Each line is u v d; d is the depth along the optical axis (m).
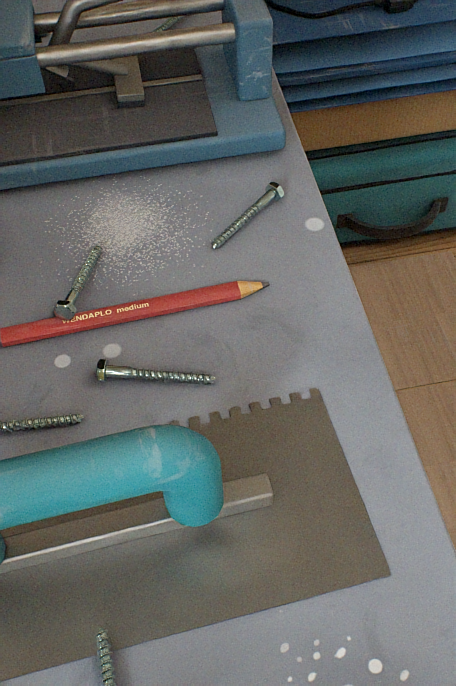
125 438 0.348
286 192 0.564
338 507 0.411
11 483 0.336
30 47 0.530
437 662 0.363
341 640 0.371
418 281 1.530
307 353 0.475
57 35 0.557
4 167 0.557
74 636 0.375
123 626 0.377
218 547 0.400
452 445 1.305
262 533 0.404
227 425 0.444
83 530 0.394
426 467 1.282
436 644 0.368
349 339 0.480
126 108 0.588
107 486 0.341
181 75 0.612
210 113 0.580
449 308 1.486
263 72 0.575
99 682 0.363
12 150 0.562
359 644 0.369
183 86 0.602
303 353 0.475
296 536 0.402
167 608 0.382
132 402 0.457
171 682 0.362
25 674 0.366
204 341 0.483
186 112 0.582
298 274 0.515
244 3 0.558
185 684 0.361
